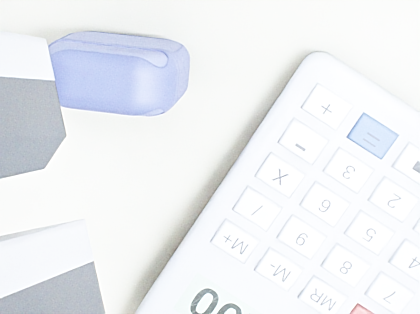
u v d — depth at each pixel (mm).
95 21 443
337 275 434
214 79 441
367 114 420
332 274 437
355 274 433
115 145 456
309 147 424
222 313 448
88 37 423
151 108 400
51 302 66
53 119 73
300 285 440
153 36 440
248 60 436
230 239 438
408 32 422
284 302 443
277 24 430
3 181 470
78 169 462
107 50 400
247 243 437
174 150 452
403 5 419
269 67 435
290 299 442
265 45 433
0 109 65
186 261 445
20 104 68
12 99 67
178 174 454
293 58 432
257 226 437
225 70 439
